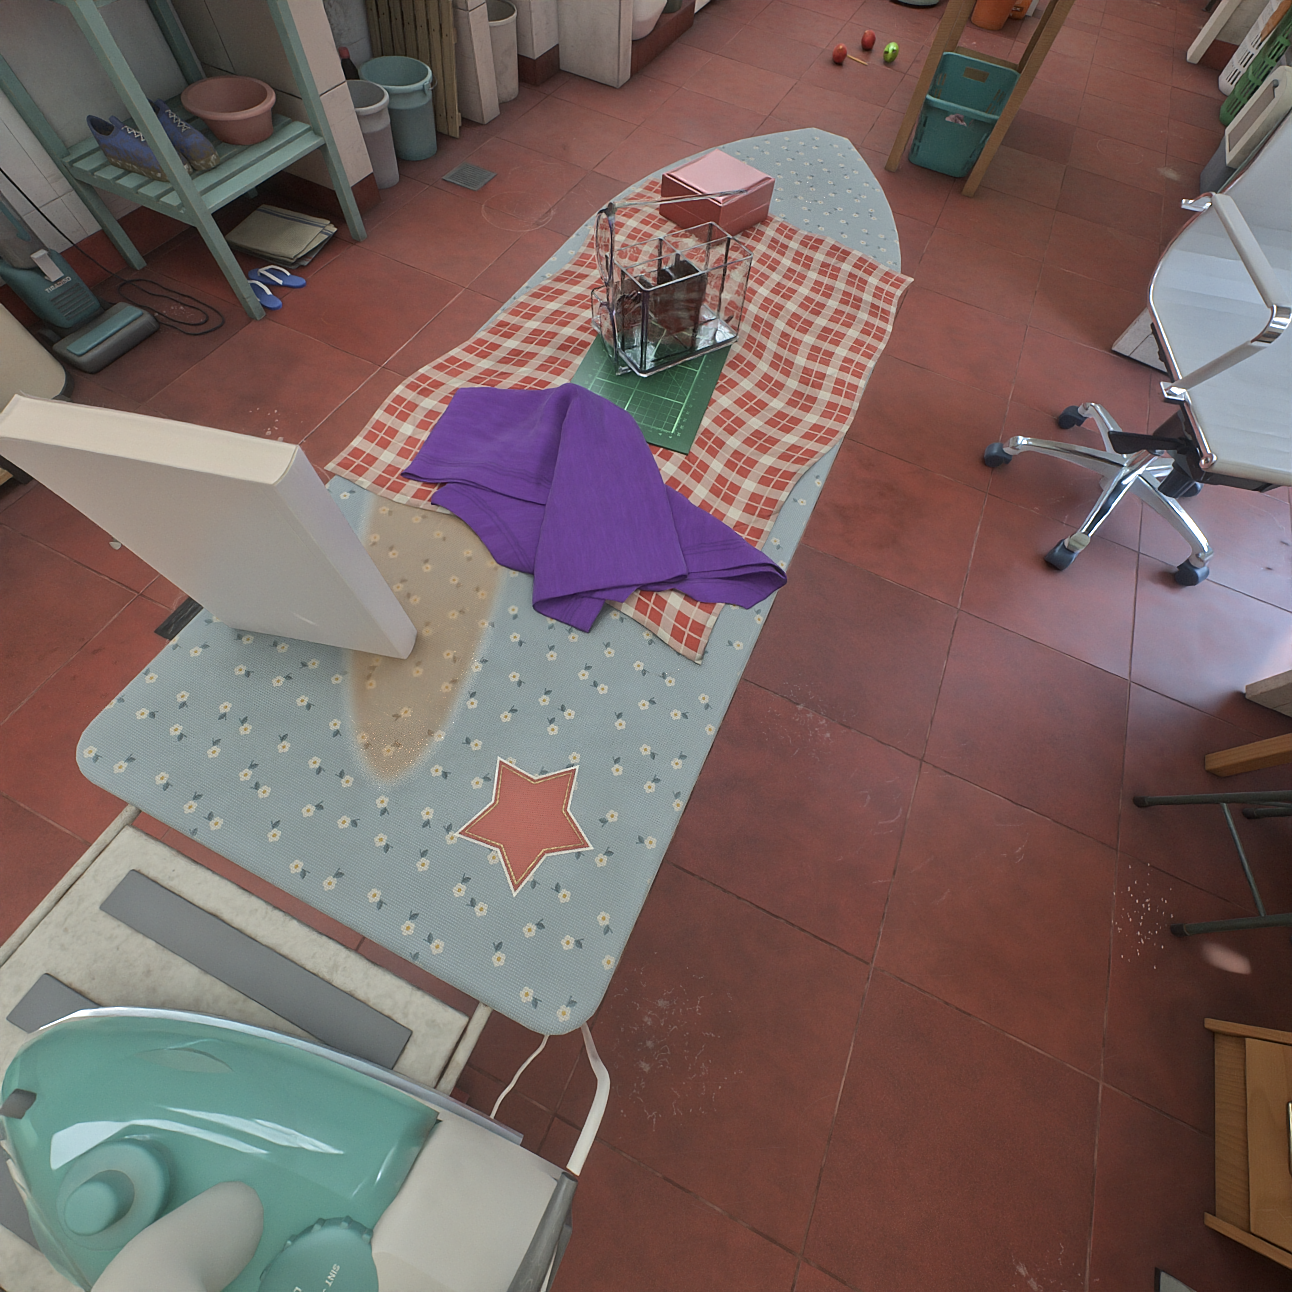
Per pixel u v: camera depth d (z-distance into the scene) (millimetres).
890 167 2508
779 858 1192
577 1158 245
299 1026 319
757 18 3151
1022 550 1619
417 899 346
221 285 1826
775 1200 950
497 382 544
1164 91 3180
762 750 1293
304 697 395
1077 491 1741
